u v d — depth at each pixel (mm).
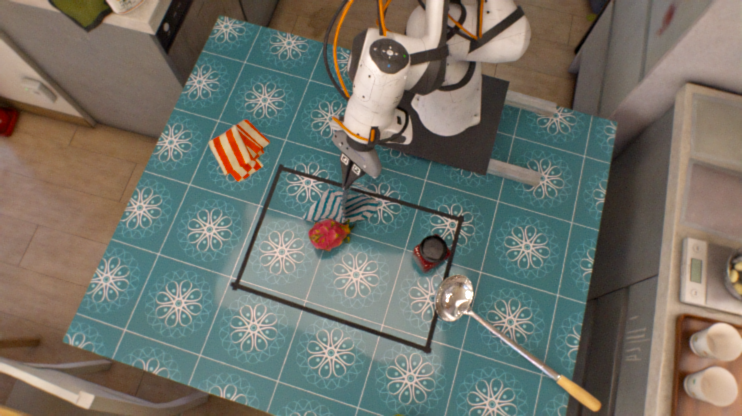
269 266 1294
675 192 1228
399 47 857
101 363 1840
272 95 1447
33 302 1985
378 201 1350
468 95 1225
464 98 1230
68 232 2075
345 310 1261
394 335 1243
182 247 1307
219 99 1442
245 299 1267
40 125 2226
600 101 1762
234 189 1358
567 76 2324
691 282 1129
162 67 1575
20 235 2069
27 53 1743
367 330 1246
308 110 1433
